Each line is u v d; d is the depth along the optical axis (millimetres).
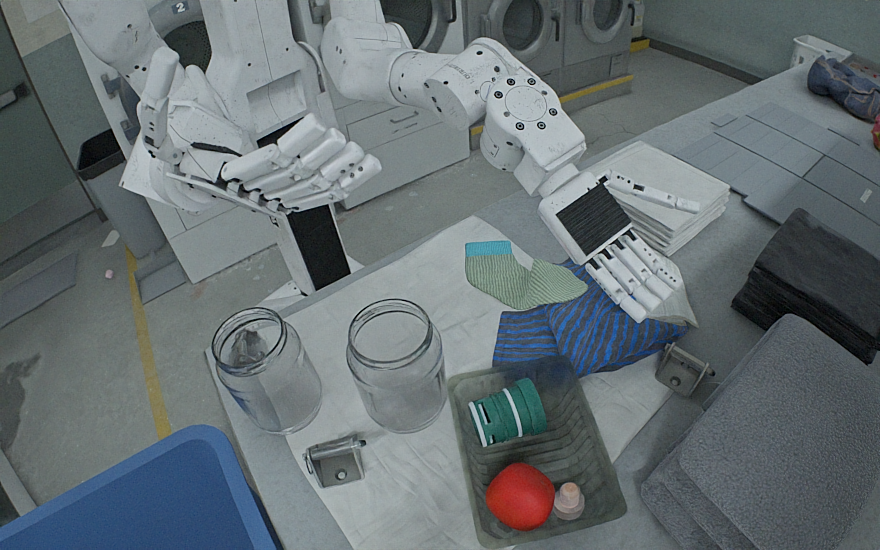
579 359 516
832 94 1068
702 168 803
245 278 2075
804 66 1330
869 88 987
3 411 1584
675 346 495
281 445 495
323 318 628
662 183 700
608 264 489
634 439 463
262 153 271
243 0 583
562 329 524
